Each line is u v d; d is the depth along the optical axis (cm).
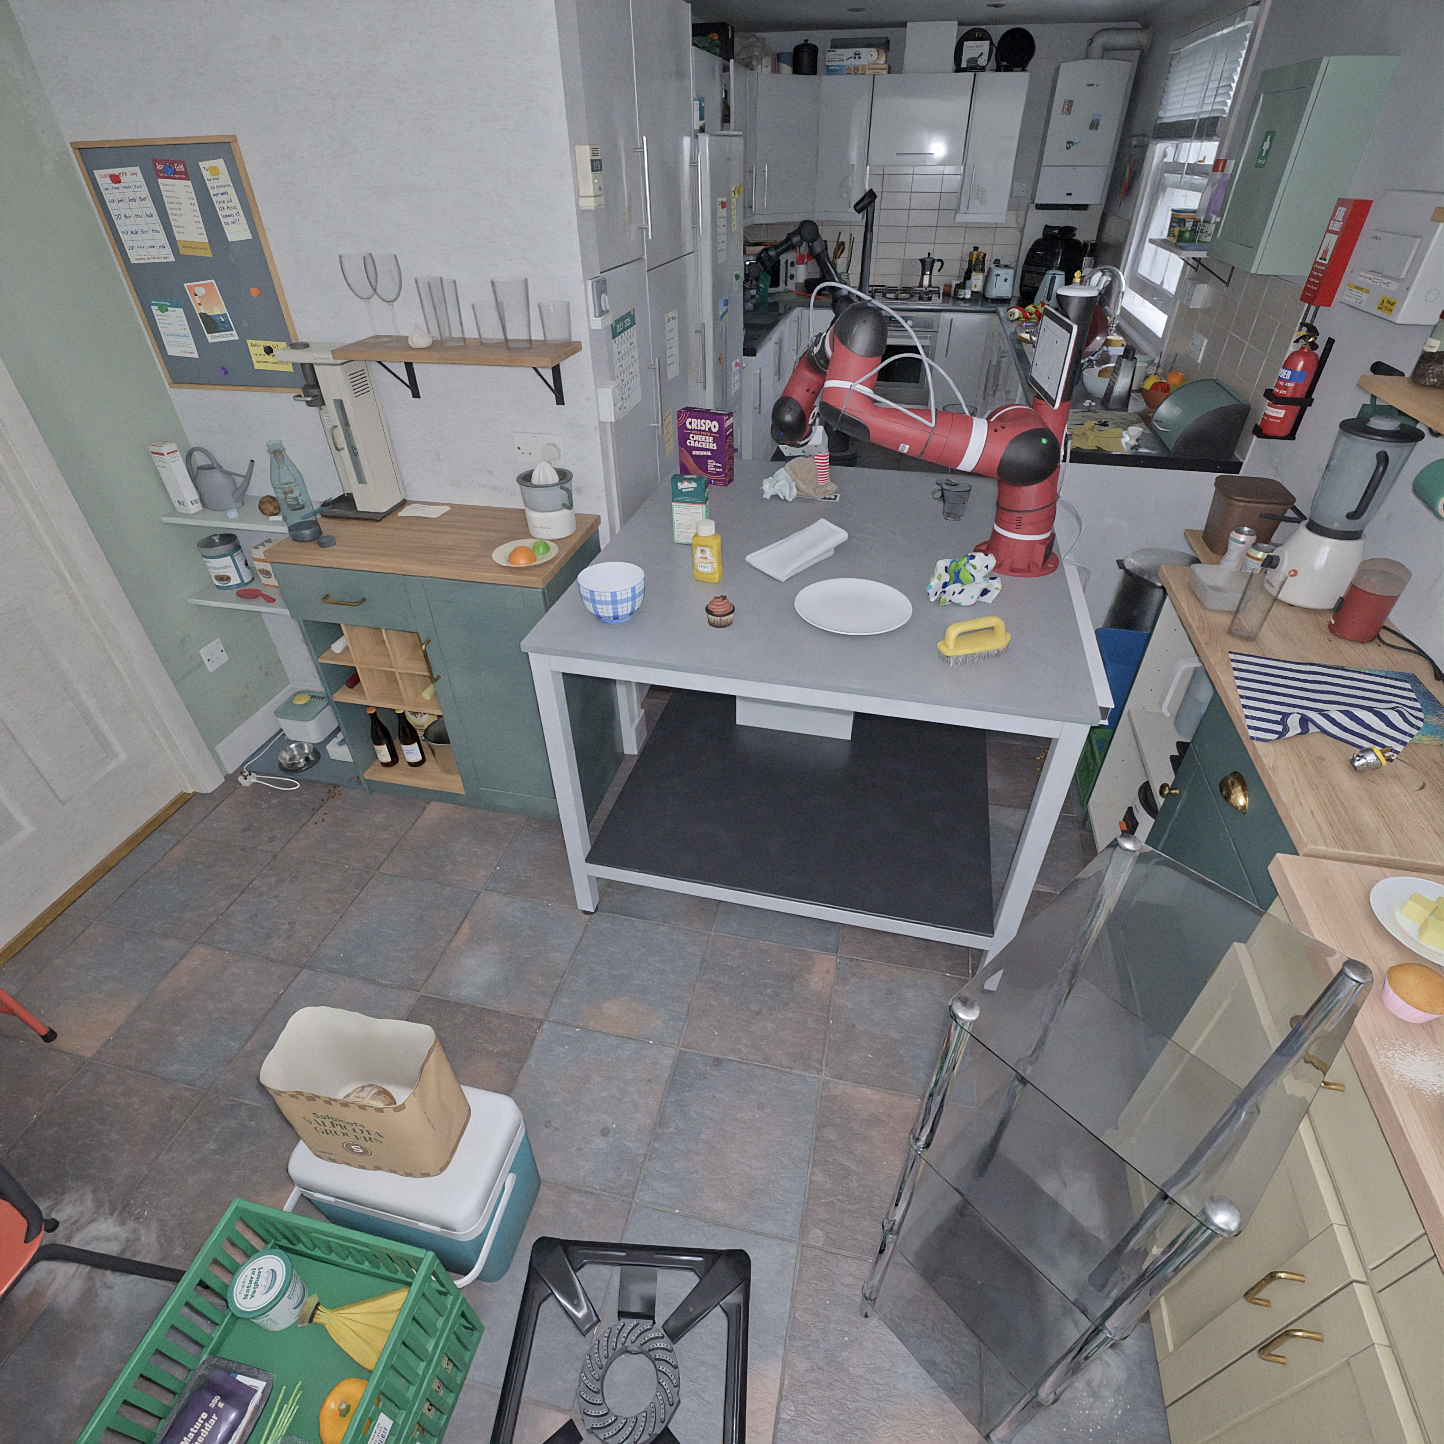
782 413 189.7
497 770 233.2
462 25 158.3
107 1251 150.0
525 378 200.9
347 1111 117.4
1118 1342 137.4
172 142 183.0
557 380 198.7
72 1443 126.7
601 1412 121.6
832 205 504.9
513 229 179.9
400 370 207.1
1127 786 230.0
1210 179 279.7
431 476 224.6
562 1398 132.0
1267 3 269.6
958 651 151.2
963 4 392.6
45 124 184.7
